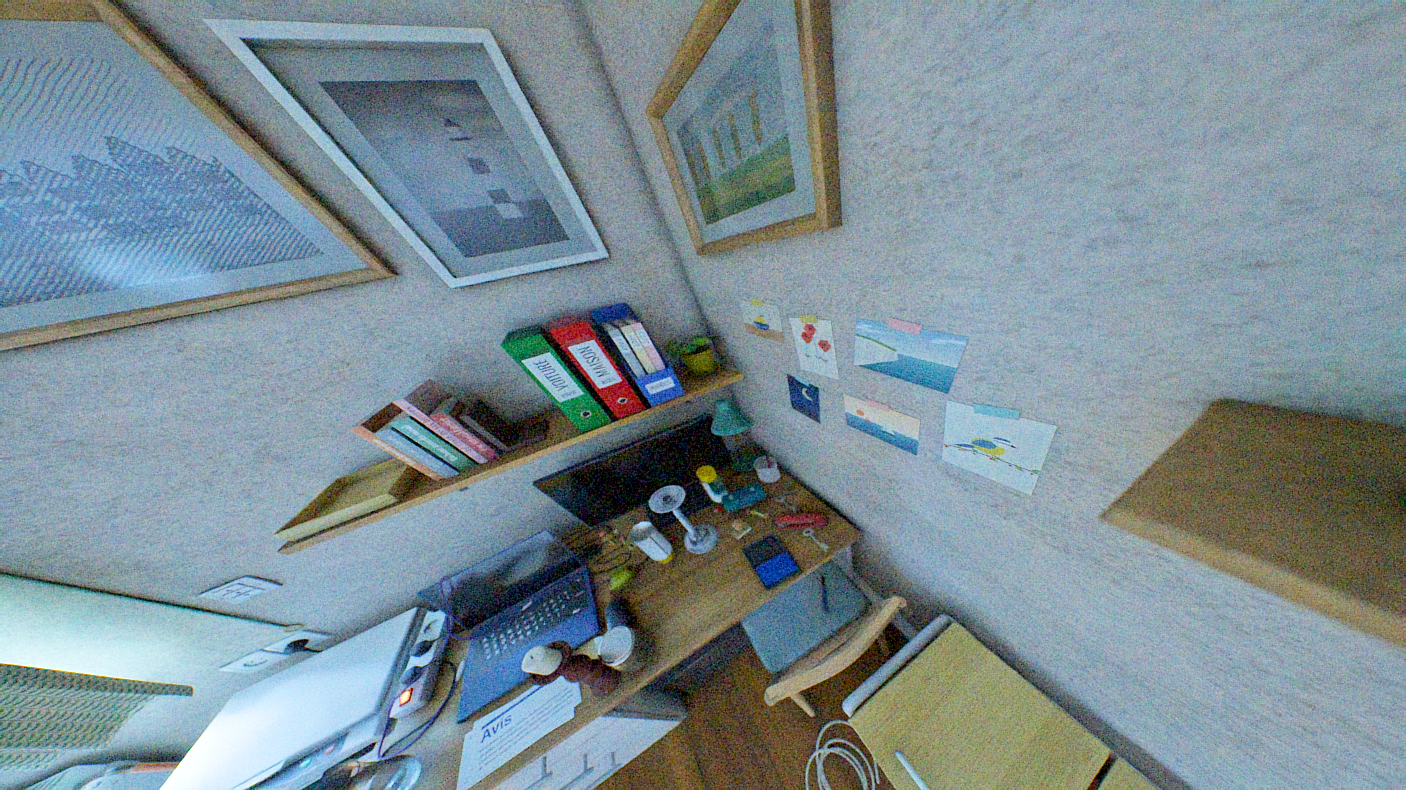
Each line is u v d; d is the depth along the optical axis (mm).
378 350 635
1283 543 129
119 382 505
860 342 455
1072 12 172
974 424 377
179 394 541
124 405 519
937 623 654
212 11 401
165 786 629
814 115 296
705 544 900
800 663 820
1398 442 157
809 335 547
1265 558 125
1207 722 355
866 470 663
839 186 341
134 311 471
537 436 705
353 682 740
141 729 768
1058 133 200
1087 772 450
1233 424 186
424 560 902
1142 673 389
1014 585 490
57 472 520
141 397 523
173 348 514
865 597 914
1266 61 141
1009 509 410
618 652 608
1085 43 175
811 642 839
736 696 1045
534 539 845
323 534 551
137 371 508
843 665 585
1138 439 258
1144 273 205
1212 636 299
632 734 817
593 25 539
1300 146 146
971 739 499
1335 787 288
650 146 616
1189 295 195
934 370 379
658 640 710
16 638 591
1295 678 265
